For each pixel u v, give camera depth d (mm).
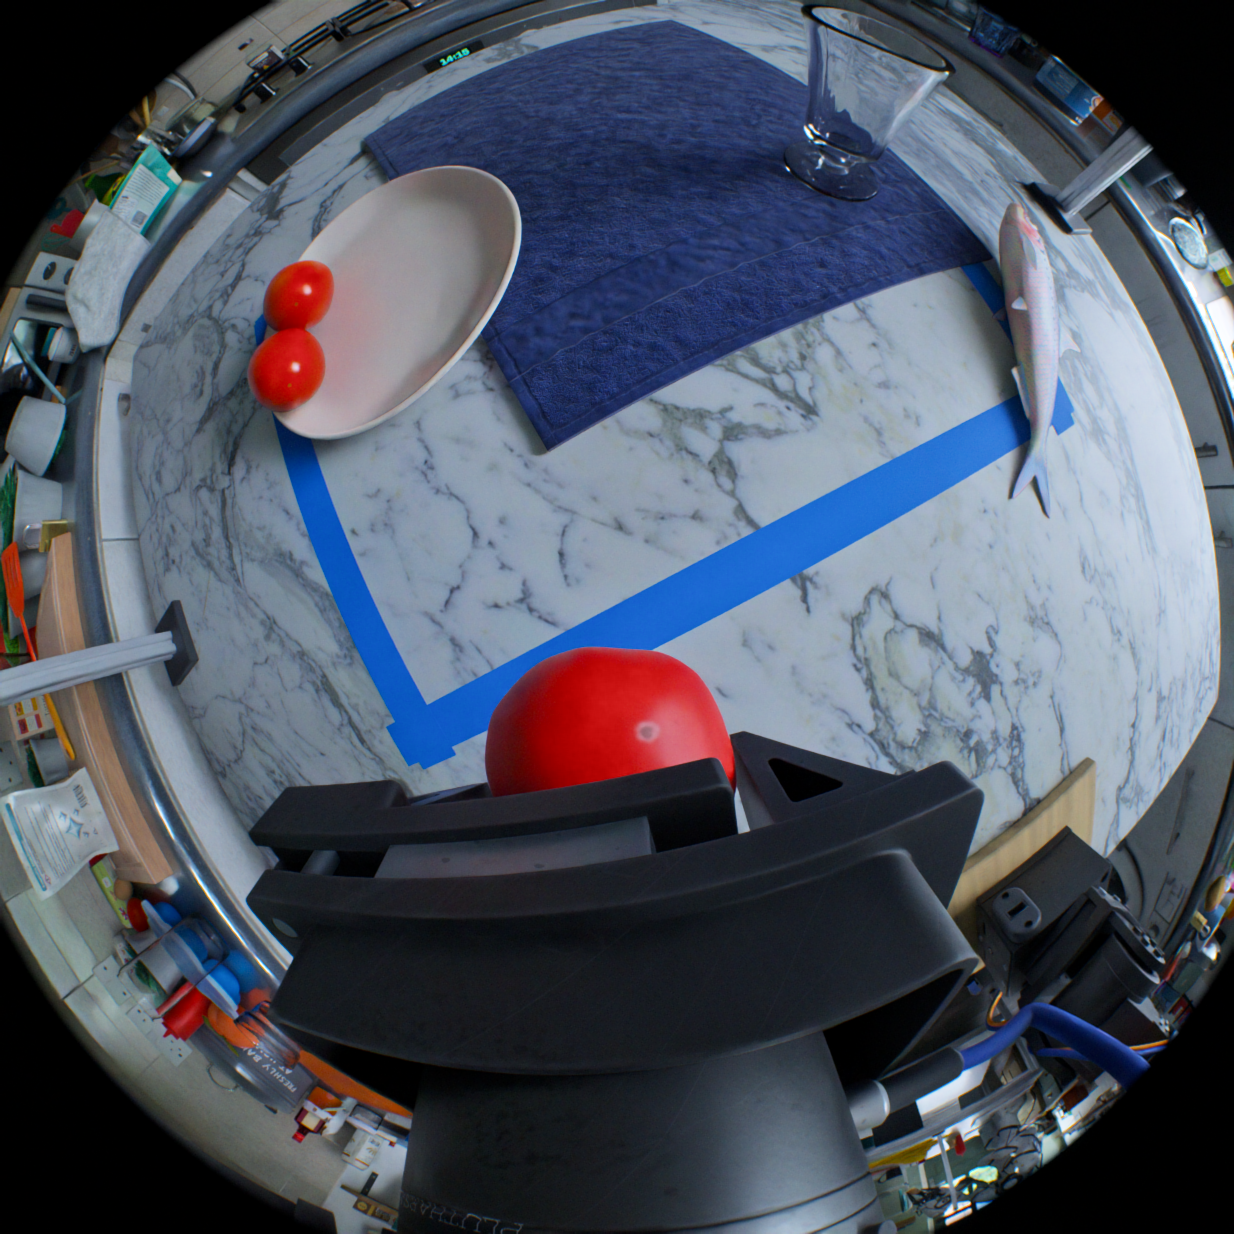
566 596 235
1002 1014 911
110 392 297
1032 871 194
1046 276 145
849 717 226
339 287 221
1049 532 199
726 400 216
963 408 199
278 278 167
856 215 186
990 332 189
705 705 101
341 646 254
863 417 208
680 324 209
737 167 191
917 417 204
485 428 230
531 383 221
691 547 226
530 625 239
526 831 59
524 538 234
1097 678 201
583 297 213
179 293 250
